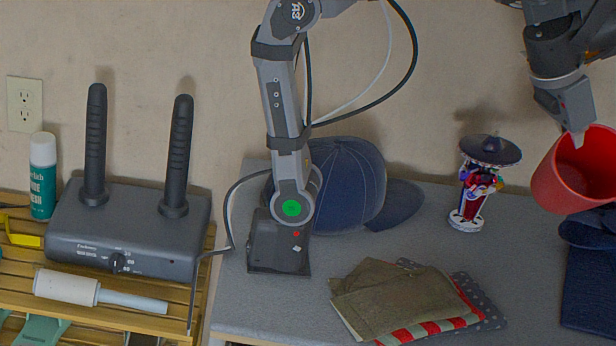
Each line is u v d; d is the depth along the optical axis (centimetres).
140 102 169.7
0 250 165.2
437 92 154.6
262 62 122.1
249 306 134.1
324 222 146.2
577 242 143.2
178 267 161.3
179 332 155.1
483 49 148.5
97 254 164.1
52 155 171.1
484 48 148.4
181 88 165.9
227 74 162.1
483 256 143.9
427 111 157.0
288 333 129.7
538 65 111.1
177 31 159.7
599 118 150.4
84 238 163.4
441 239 147.2
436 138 159.5
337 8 113.5
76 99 172.7
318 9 114.2
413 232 148.6
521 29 145.2
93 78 169.1
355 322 130.5
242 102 164.6
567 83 111.1
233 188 139.6
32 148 170.4
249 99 163.9
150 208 170.0
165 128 171.6
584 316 131.9
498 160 139.1
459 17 146.5
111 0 159.3
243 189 157.9
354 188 144.1
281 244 137.1
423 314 128.4
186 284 165.0
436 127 158.3
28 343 176.7
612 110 149.2
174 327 156.1
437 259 143.2
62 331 181.8
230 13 155.4
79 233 164.0
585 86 111.2
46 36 166.5
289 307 134.0
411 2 146.9
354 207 145.2
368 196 145.5
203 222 167.3
